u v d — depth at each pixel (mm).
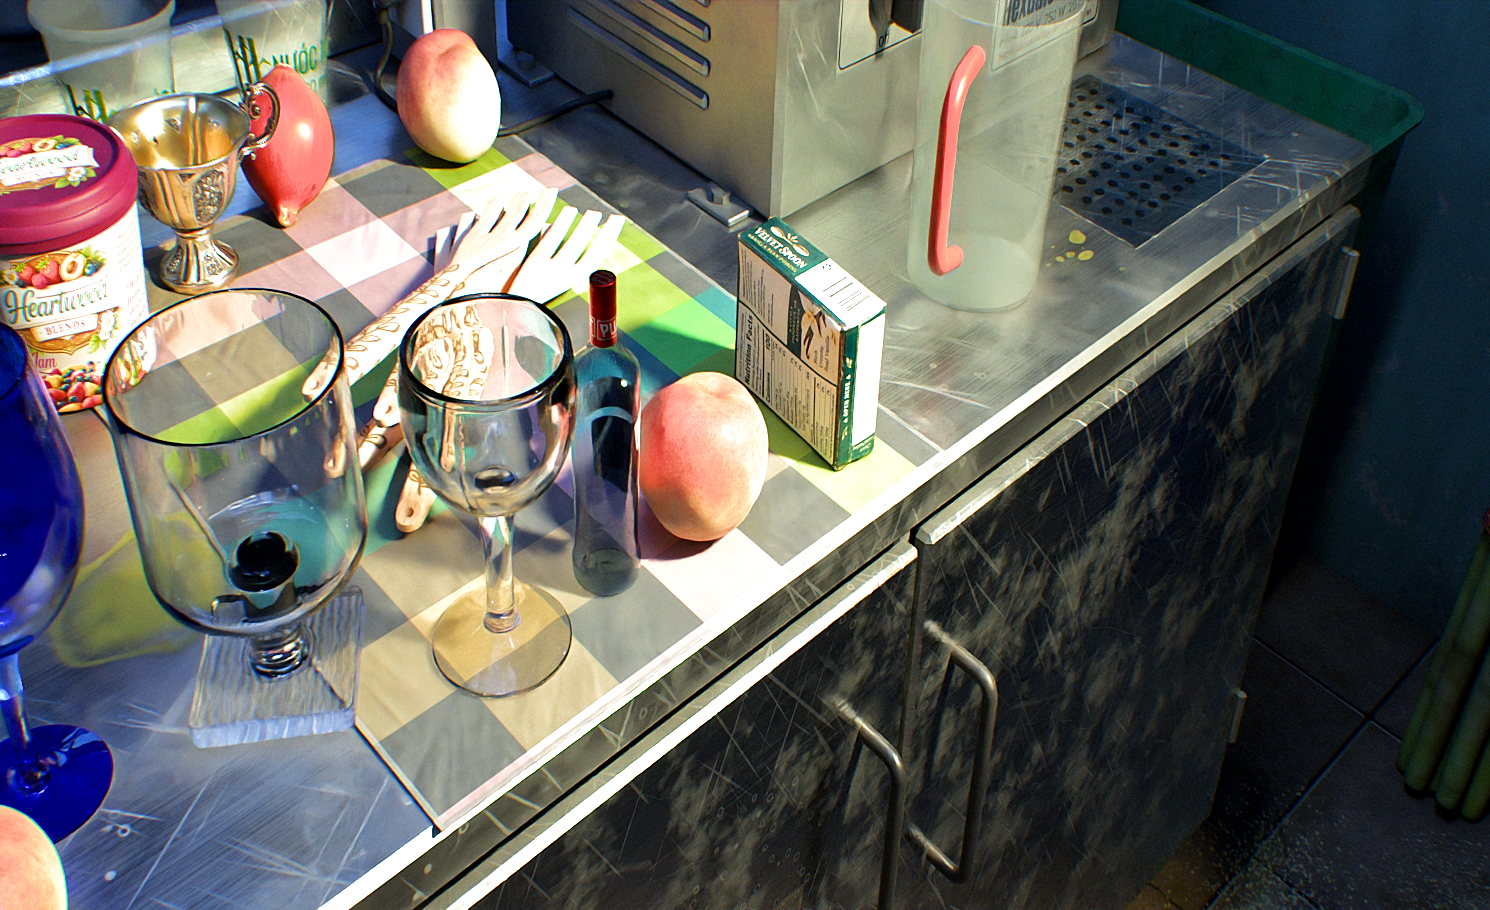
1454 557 2086
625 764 820
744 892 956
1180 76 1377
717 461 840
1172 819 1550
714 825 900
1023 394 1014
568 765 786
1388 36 1937
